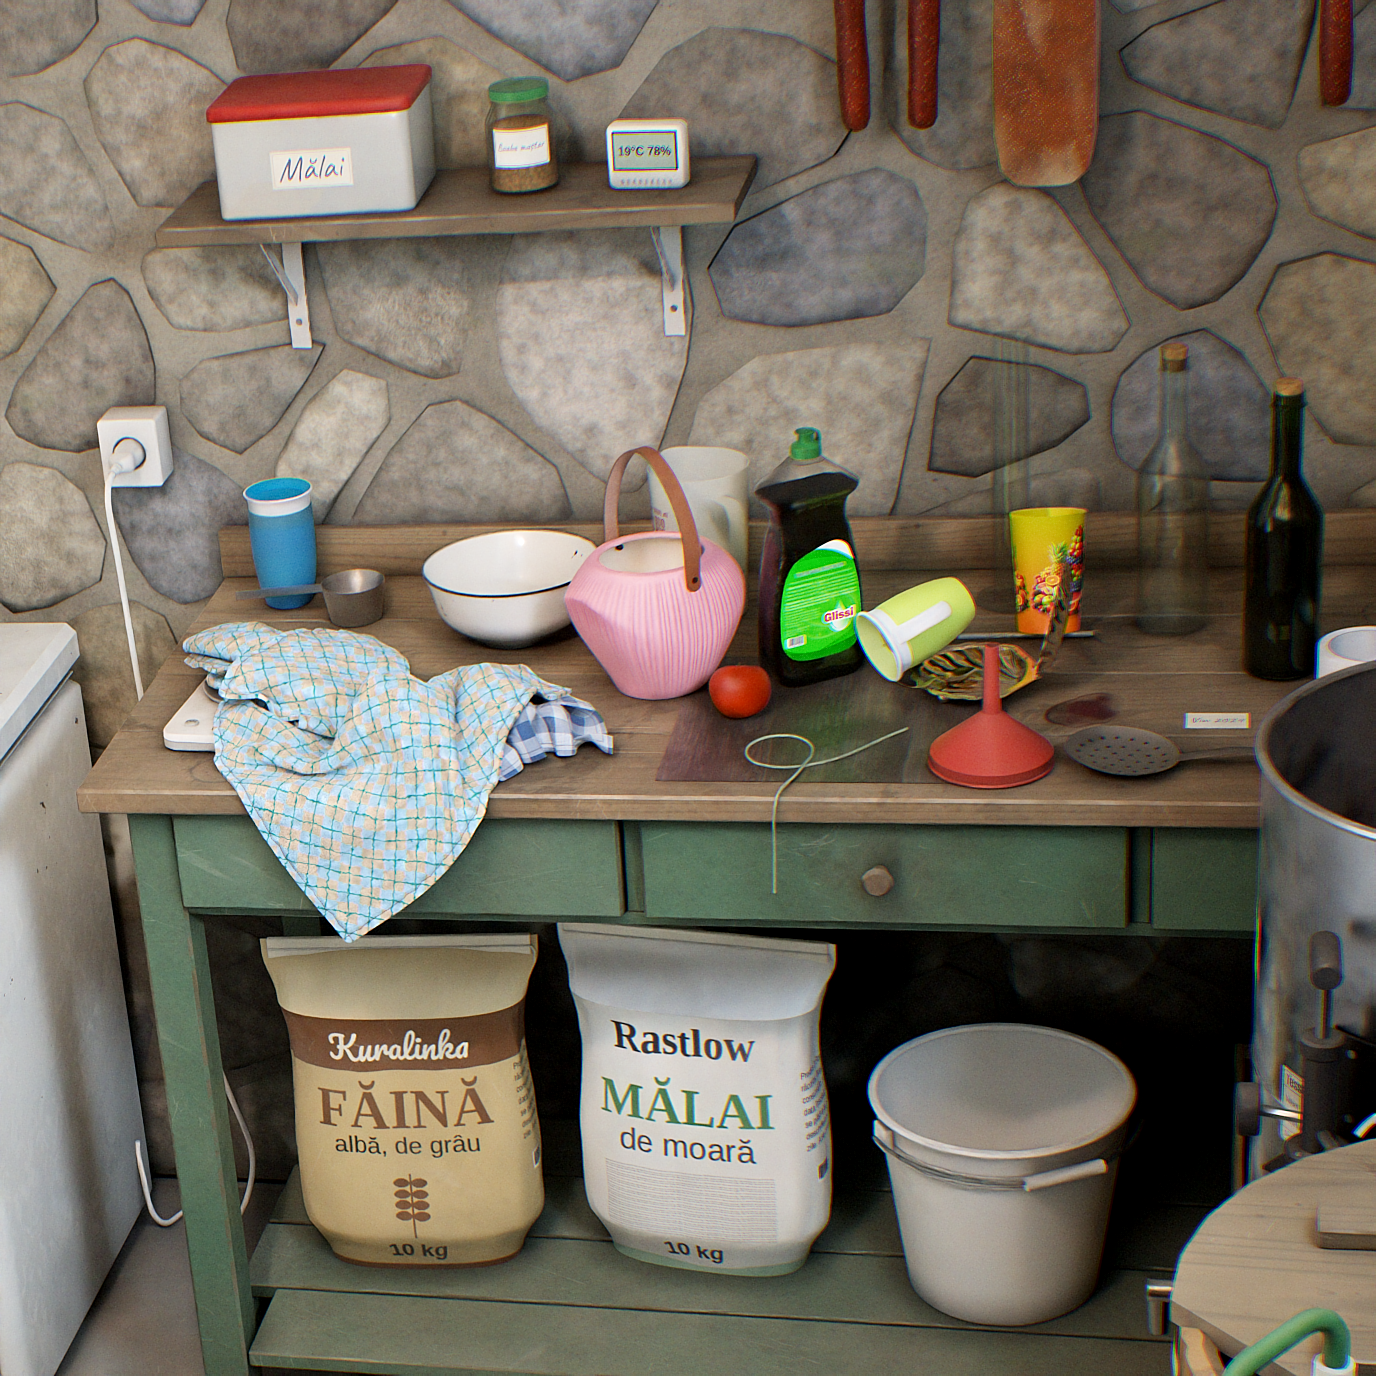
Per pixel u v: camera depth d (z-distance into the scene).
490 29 3.589
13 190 3.837
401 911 3.440
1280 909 2.676
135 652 3.905
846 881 3.274
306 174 3.531
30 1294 3.892
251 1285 3.924
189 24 3.686
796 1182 3.708
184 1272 4.221
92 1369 4.051
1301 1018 2.679
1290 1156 2.635
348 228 3.527
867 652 3.443
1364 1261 2.310
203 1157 3.680
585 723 3.434
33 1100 3.887
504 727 3.344
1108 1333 3.615
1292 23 3.342
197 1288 3.769
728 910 3.327
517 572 3.742
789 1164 3.698
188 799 3.423
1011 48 3.344
